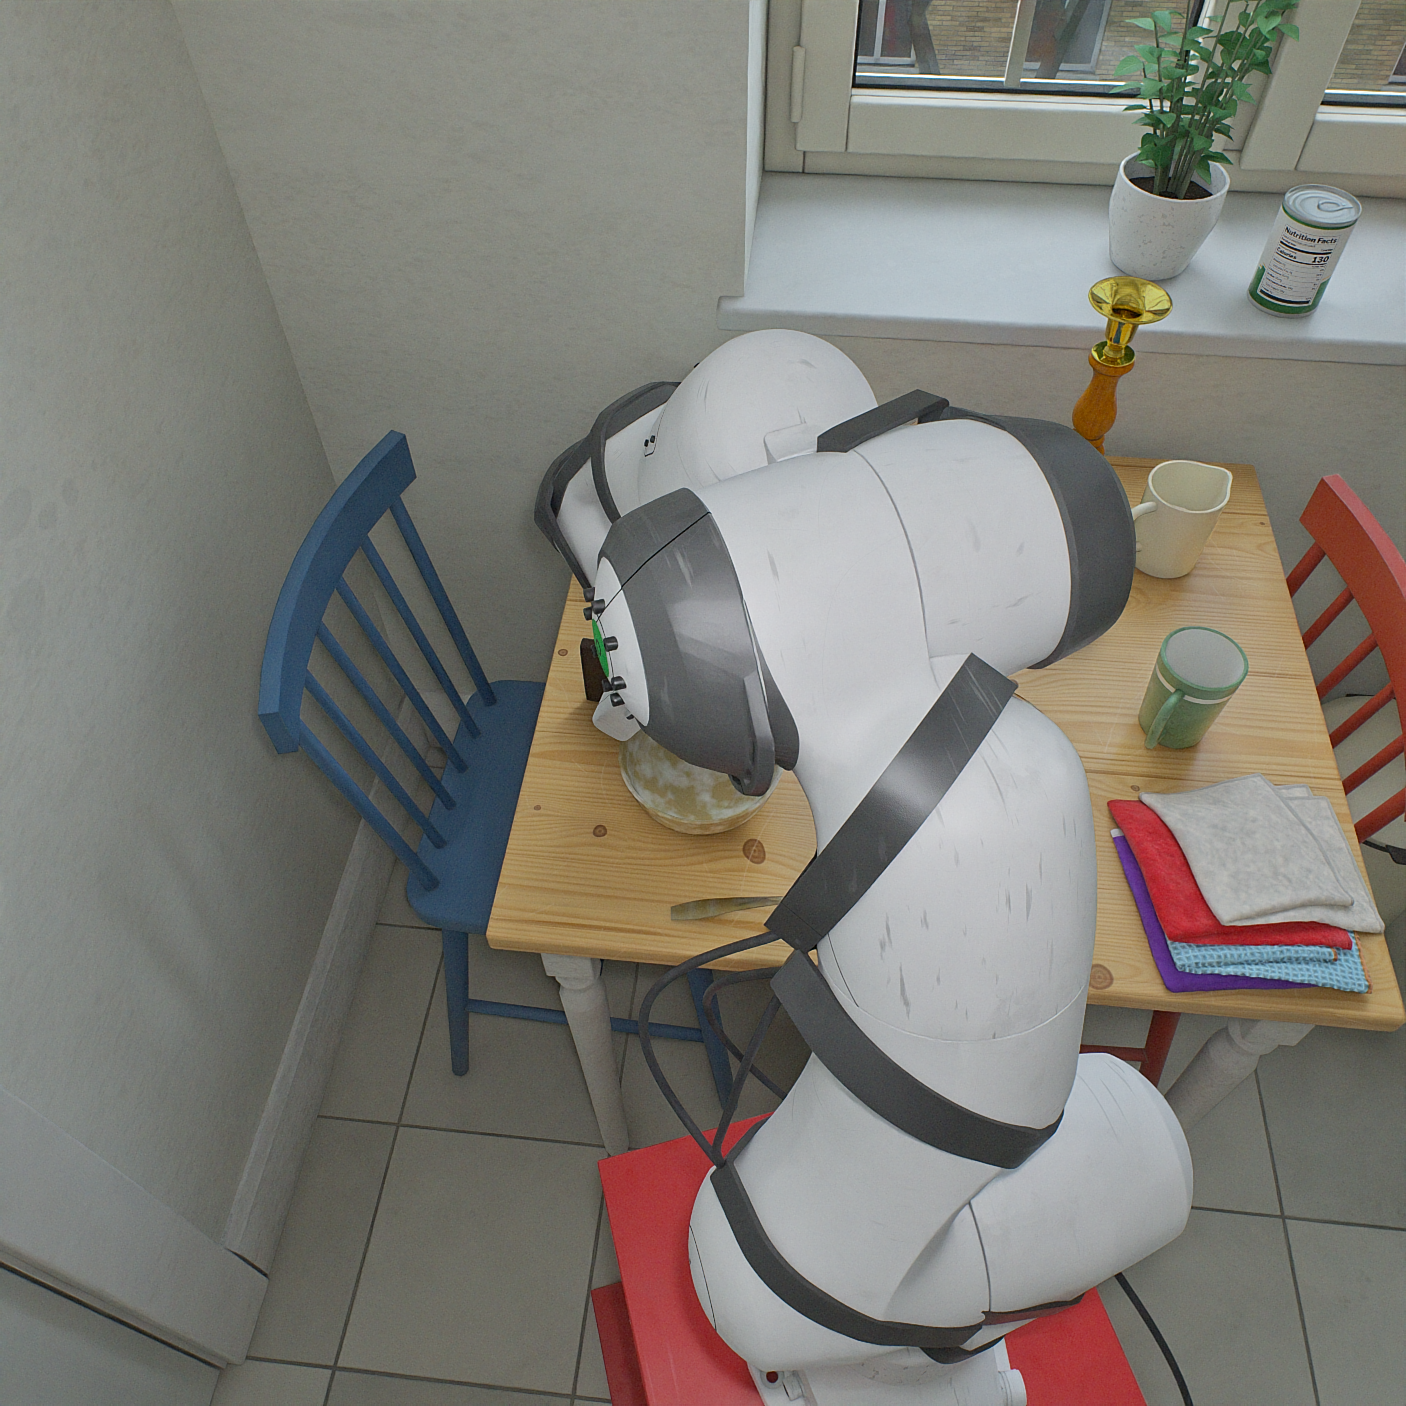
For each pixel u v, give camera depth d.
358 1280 1.507
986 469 0.435
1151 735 1.047
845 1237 0.507
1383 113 1.324
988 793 0.392
